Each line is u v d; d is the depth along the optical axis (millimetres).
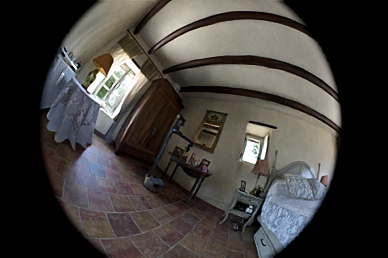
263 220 384
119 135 1645
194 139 2210
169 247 235
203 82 2300
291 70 553
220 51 1282
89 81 621
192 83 2545
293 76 642
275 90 1200
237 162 1543
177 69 2073
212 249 256
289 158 938
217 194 1379
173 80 2808
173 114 2556
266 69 1017
